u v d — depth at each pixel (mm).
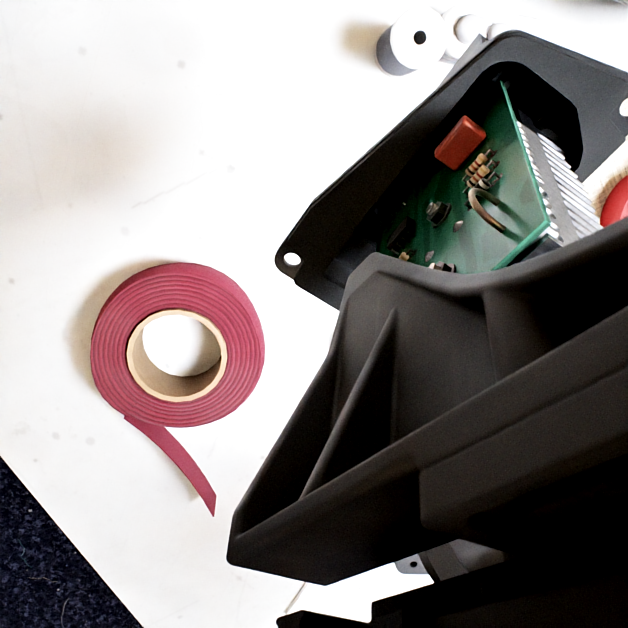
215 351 443
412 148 180
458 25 355
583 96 164
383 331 116
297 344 448
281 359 450
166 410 417
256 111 398
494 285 72
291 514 85
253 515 104
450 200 162
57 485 463
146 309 395
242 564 100
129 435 456
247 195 413
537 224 113
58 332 428
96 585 1399
